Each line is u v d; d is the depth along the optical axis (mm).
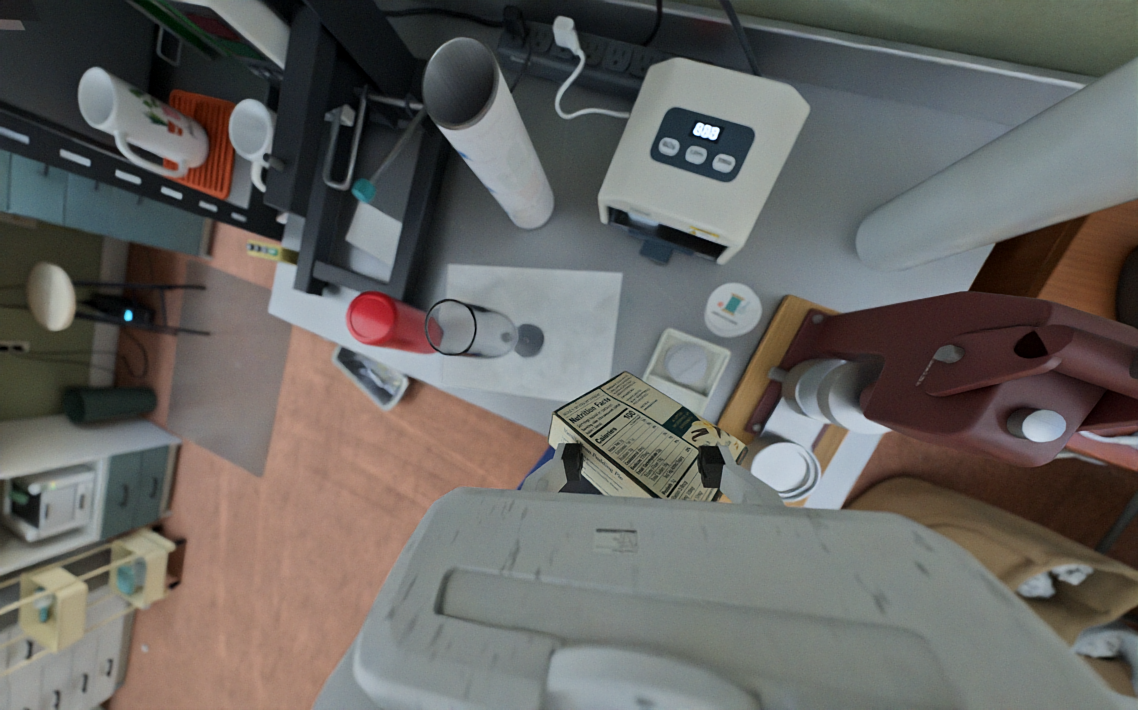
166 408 1914
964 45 306
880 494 1081
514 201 365
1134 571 633
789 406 365
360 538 1689
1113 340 145
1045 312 167
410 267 452
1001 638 68
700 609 86
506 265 460
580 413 193
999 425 174
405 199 484
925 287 357
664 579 92
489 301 470
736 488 138
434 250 482
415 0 448
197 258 1742
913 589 81
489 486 1490
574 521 115
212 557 1957
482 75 270
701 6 355
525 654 80
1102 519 1020
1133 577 649
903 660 71
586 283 437
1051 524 1049
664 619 85
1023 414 167
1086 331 147
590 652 70
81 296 1769
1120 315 327
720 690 63
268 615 1900
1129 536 1010
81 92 416
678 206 324
